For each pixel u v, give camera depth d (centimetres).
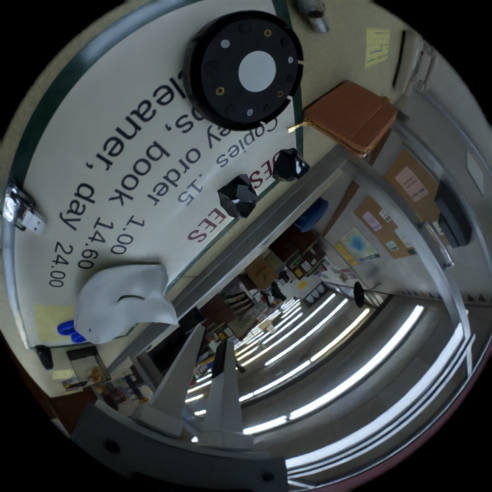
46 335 7.2
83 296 9.2
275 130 15.0
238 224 26.2
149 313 21.9
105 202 8.6
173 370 6.6
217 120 9.6
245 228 29.1
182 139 9.8
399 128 28.2
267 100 9.6
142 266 15.8
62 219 6.2
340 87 12.8
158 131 8.1
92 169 6.3
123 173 8.4
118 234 11.4
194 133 10.0
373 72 12.8
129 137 6.9
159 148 9.1
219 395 7.0
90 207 7.8
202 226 19.8
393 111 10.3
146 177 10.0
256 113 10.1
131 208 10.8
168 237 16.8
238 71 6.4
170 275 22.9
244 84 7.5
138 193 10.4
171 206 14.0
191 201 15.4
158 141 8.6
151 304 21.2
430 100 23.2
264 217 29.0
